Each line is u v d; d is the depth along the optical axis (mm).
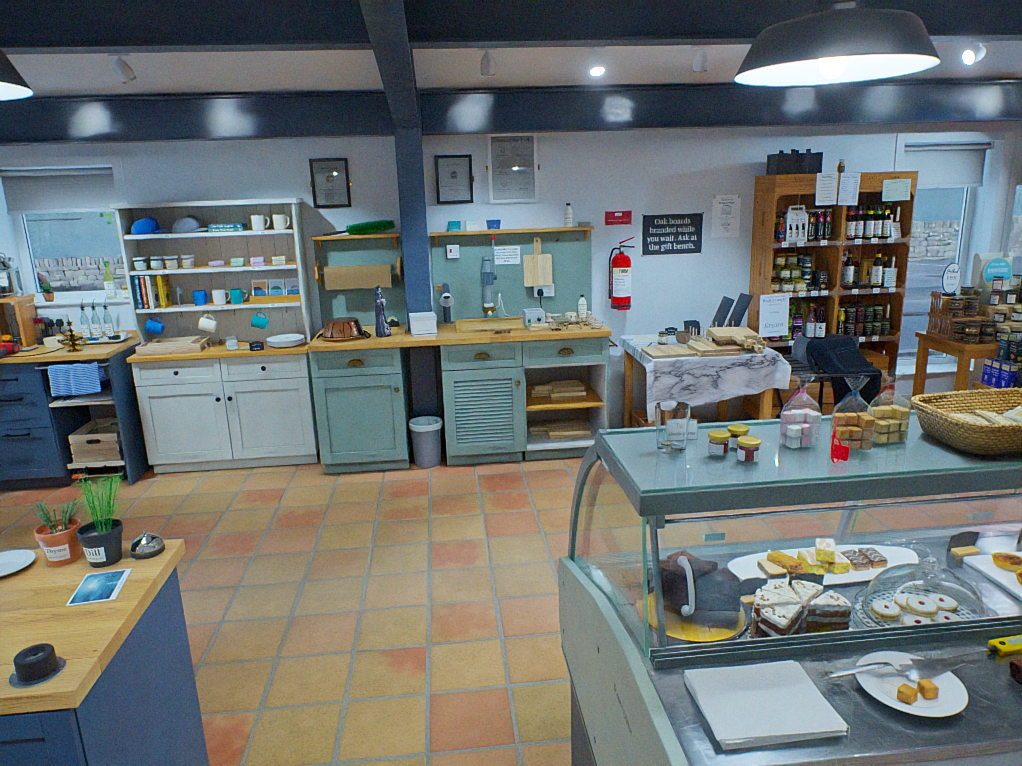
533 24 3044
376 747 2450
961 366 4823
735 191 5241
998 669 1369
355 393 4704
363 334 4734
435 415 5134
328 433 4745
